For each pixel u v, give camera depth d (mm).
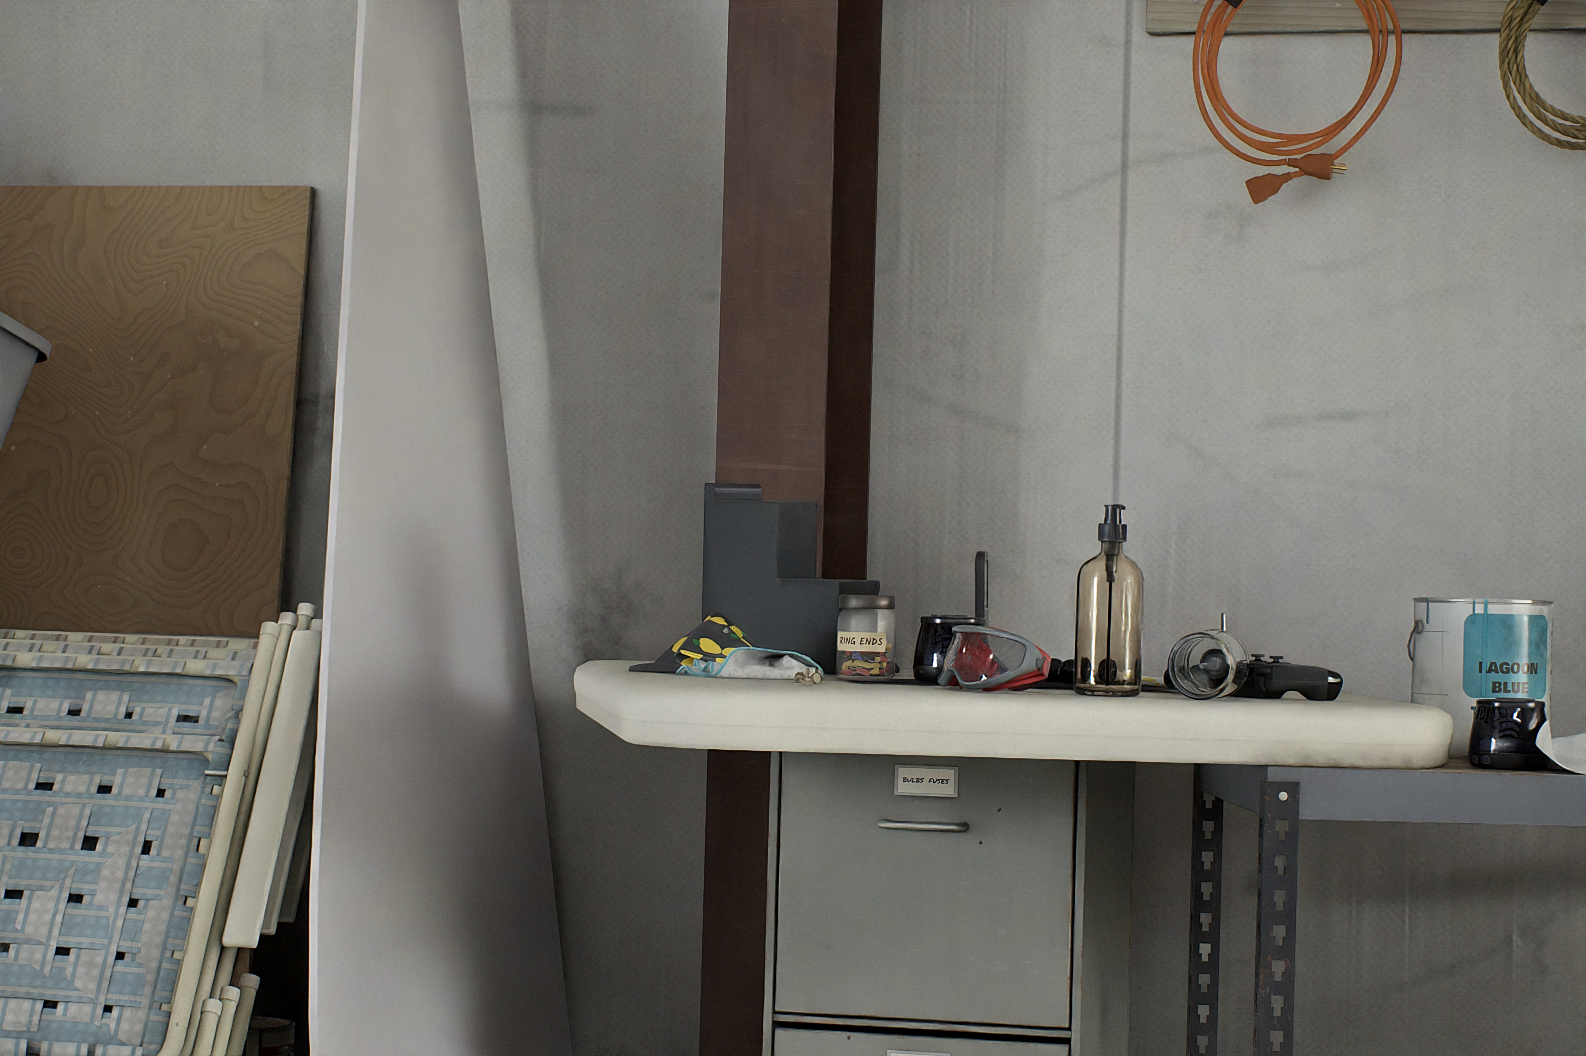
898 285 5424
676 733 4148
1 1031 4518
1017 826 4704
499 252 5572
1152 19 5309
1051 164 5375
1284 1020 4171
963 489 5395
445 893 5015
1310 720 4215
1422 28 5215
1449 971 5209
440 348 5255
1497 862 5194
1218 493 5305
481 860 5163
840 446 5404
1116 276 5348
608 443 5522
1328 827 5255
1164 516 5323
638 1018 5502
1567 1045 5168
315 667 4738
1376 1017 5235
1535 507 5190
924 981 4729
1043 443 5368
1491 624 4557
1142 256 5340
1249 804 4318
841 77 5416
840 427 5404
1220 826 4782
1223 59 5320
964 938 4717
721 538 4827
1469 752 4317
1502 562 5200
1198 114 5326
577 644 5528
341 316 4932
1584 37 5194
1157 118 5340
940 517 5402
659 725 4158
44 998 4527
